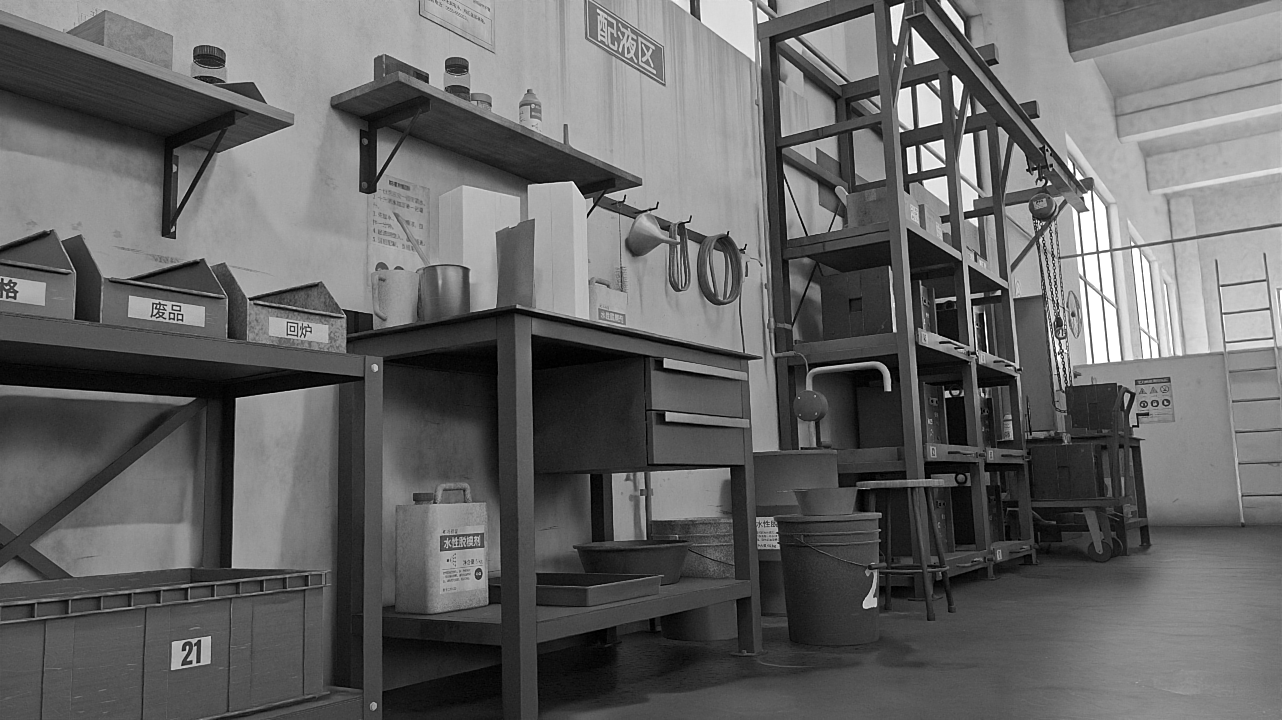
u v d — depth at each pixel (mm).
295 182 2264
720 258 3940
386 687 2329
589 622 2064
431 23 2695
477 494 2651
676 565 2610
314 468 2225
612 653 2760
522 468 1939
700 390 2548
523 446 1949
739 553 2694
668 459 2386
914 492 3322
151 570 1890
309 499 2205
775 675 2350
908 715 1894
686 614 2949
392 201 2506
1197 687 2059
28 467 1728
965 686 2148
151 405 1925
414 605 2113
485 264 2273
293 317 1668
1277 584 3923
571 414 2483
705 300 3802
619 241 3350
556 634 1972
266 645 1561
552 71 3134
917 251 4479
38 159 1797
